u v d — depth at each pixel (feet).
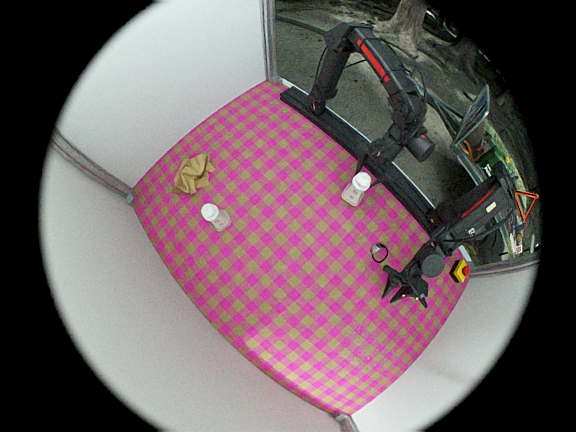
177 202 2.242
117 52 0.692
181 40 1.227
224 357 1.533
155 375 0.676
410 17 5.181
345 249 2.149
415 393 1.203
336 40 1.162
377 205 2.275
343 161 2.401
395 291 2.034
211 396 0.889
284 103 2.616
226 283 2.037
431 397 0.922
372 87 6.115
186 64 1.573
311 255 2.129
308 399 1.685
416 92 1.070
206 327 1.772
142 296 1.242
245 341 1.883
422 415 0.733
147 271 1.595
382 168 2.250
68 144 0.817
